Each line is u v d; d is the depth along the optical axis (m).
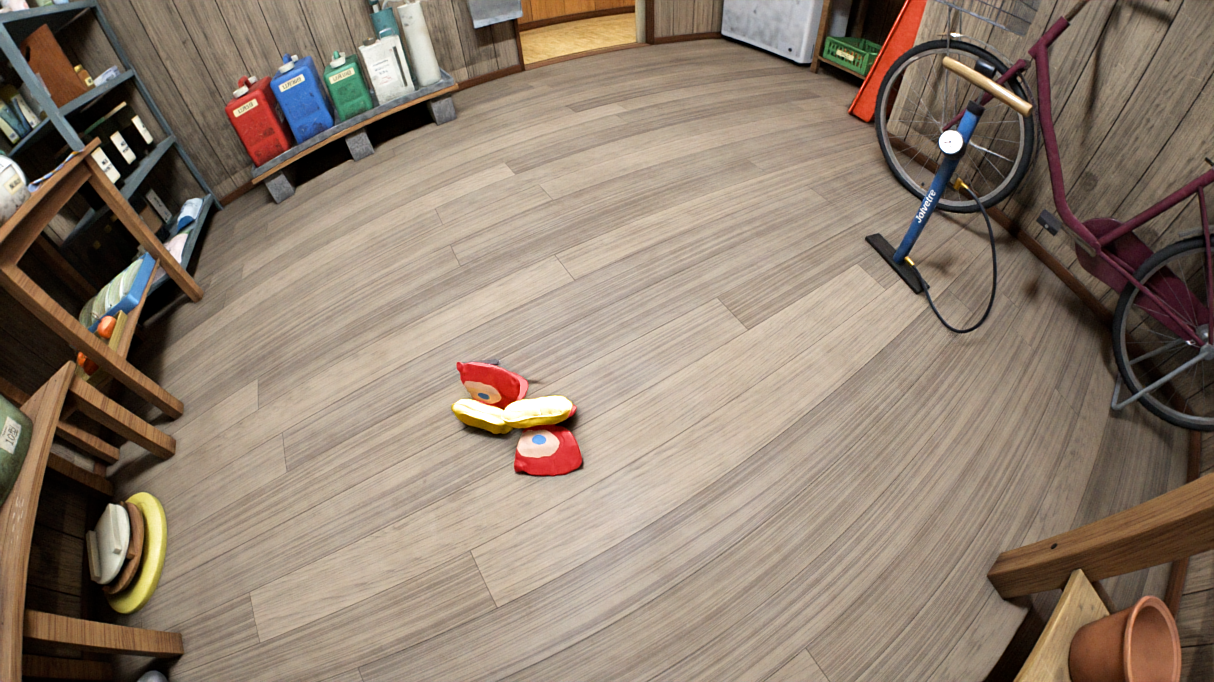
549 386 0.883
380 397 0.890
